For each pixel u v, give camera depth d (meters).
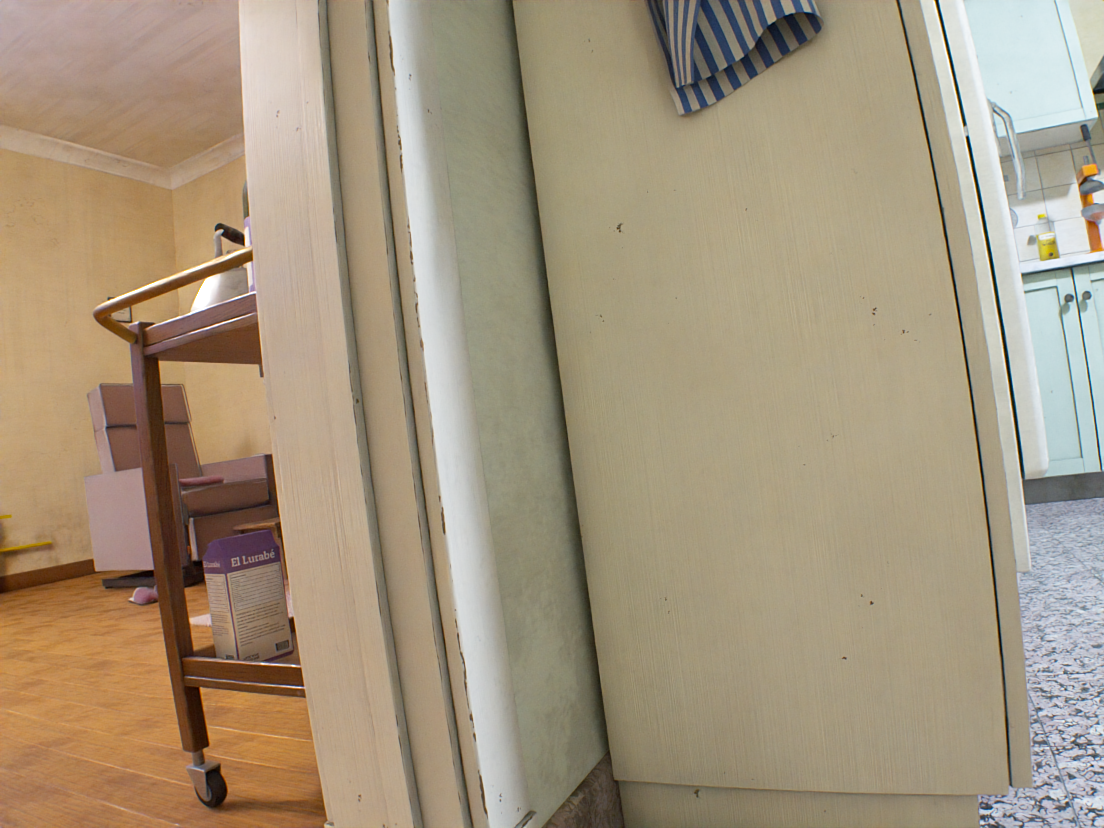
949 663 0.637
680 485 0.739
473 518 0.599
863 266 0.660
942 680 0.639
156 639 2.154
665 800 0.765
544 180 0.793
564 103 0.781
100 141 4.422
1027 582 1.557
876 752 0.664
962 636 0.632
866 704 0.668
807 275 0.681
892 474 0.655
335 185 0.580
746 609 0.714
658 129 0.738
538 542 0.731
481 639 0.585
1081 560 1.656
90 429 4.414
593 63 0.765
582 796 0.718
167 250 5.107
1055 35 2.608
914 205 0.639
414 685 0.569
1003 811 0.714
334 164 0.581
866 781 0.669
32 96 3.701
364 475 0.571
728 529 0.720
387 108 0.575
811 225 0.678
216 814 0.938
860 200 0.659
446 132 0.670
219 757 1.150
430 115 0.616
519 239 0.781
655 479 0.750
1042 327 2.450
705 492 0.728
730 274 0.712
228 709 1.406
